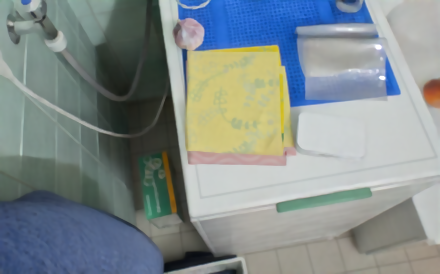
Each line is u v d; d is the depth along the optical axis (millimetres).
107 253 488
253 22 770
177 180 1527
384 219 1101
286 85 700
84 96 1099
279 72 713
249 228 832
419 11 1243
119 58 1389
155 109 1666
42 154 761
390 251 1277
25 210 394
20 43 750
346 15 760
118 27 1236
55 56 927
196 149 657
